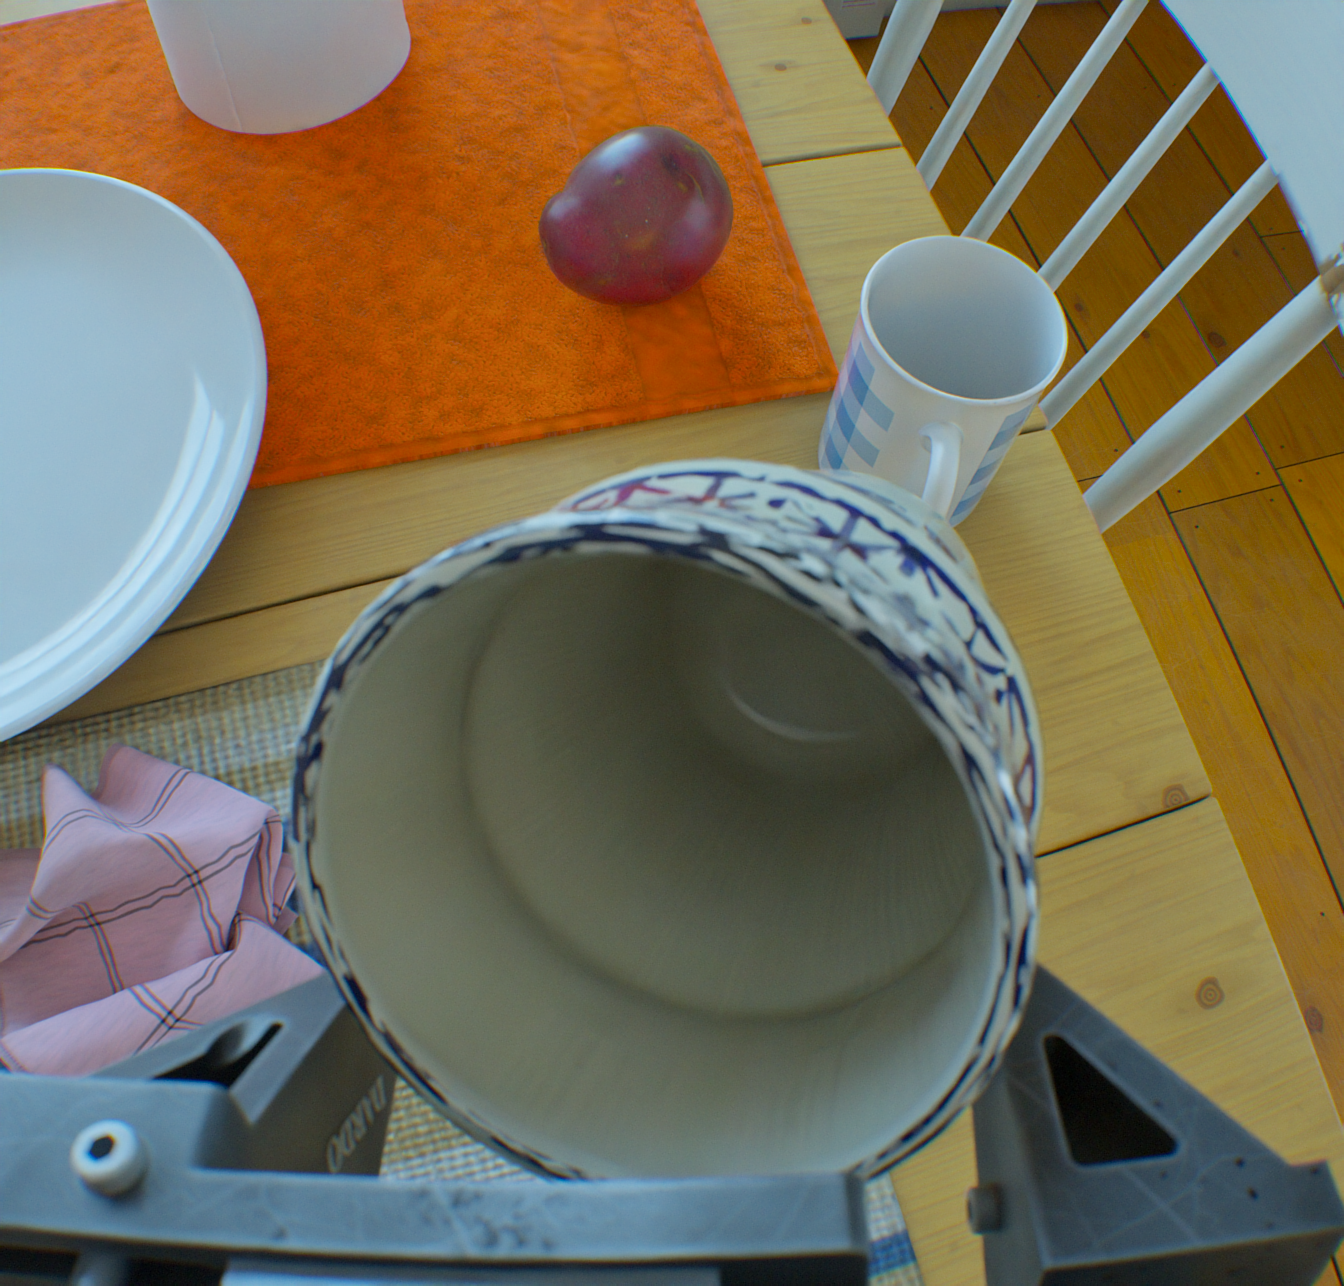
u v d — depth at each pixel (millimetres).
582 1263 85
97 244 516
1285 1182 106
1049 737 465
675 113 586
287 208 548
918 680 102
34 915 378
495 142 572
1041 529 504
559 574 161
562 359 519
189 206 546
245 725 446
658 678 215
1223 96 1733
